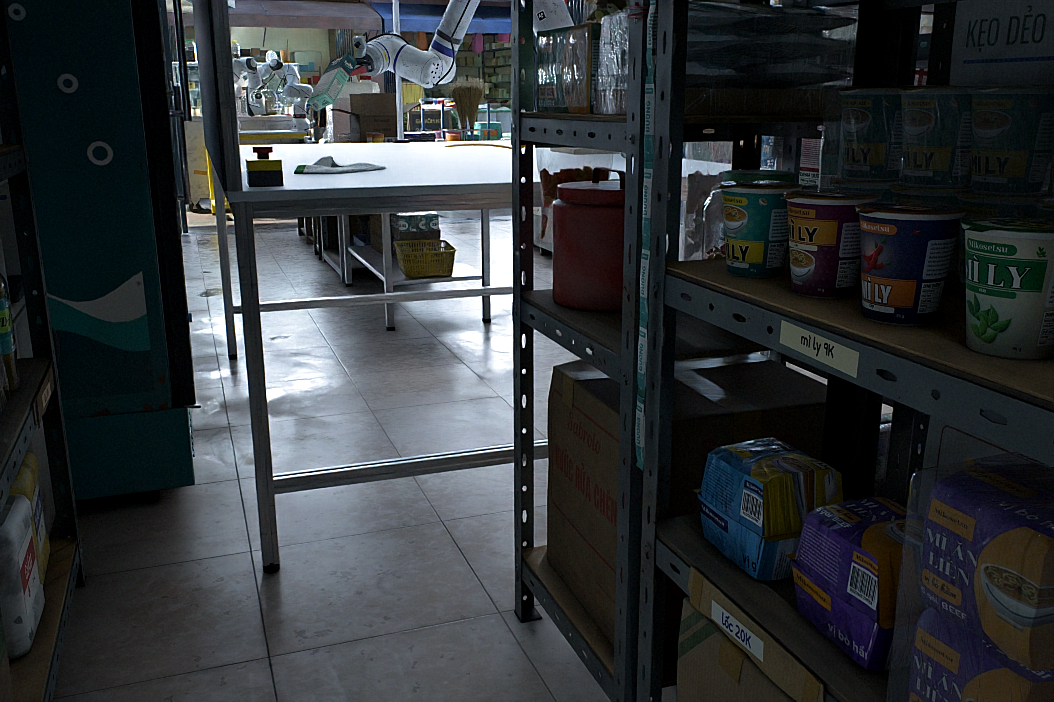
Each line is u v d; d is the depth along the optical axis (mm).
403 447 2803
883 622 922
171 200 2223
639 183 1221
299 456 2735
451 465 2146
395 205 1966
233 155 1826
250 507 2396
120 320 2247
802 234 981
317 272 5601
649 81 1130
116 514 2357
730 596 1106
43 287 1850
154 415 2328
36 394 1688
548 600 1712
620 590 1394
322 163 2359
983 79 1163
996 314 756
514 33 1603
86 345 2235
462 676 1696
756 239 1087
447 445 2818
